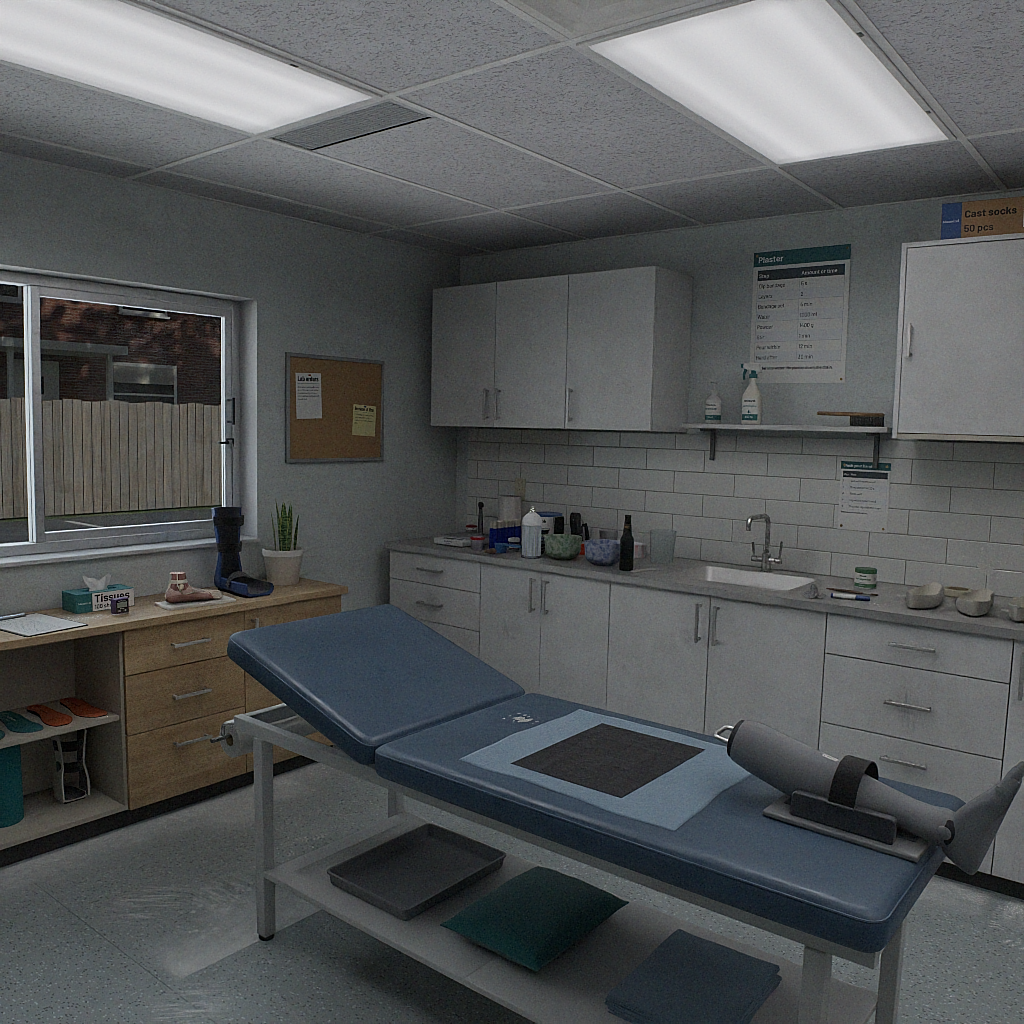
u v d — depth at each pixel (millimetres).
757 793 1889
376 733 2194
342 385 4313
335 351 4278
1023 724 2760
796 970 2097
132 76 2325
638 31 2010
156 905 2713
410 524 4767
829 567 3723
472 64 2251
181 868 2950
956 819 1598
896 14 1893
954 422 3111
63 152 3033
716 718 3428
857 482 3625
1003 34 1959
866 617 3030
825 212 3653
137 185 3437
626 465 4306
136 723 3188
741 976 1998
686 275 3995
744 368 3923
